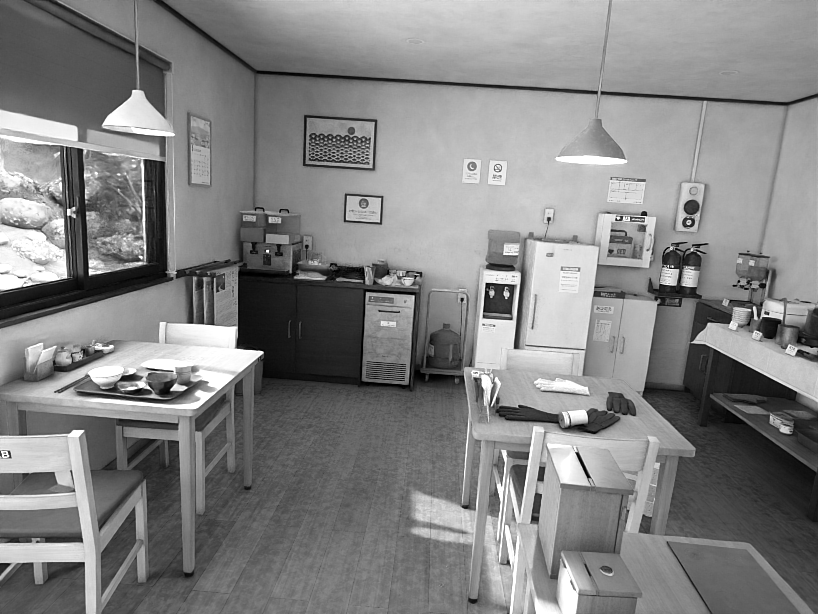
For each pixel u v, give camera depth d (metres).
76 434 1.491
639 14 2.677
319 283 4.168
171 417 1.966
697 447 3.626
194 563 2.113
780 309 3.618
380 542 2.386
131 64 2.749
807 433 3.131
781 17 2.593
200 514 2.501
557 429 1.951
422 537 2.442
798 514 2.859
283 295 4.219
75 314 2.451
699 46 3.100
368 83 4.464
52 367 2.161
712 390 3.947
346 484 2.852
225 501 2.620
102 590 1.995
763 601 1.004
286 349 4.301
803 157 4.116
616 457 1.727
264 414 3.685
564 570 0.944
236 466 2.961
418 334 4.845
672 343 4.753
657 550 1.144
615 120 4.428
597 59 3.493
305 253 4.755
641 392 4.561
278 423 3.555
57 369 2.191
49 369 2.143
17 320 2.084
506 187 4.569
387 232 4.687
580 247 4.067
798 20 2.616
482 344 4.465
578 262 4.089
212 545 2.289
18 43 2.021
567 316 4.170
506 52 3.475
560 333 4.198
